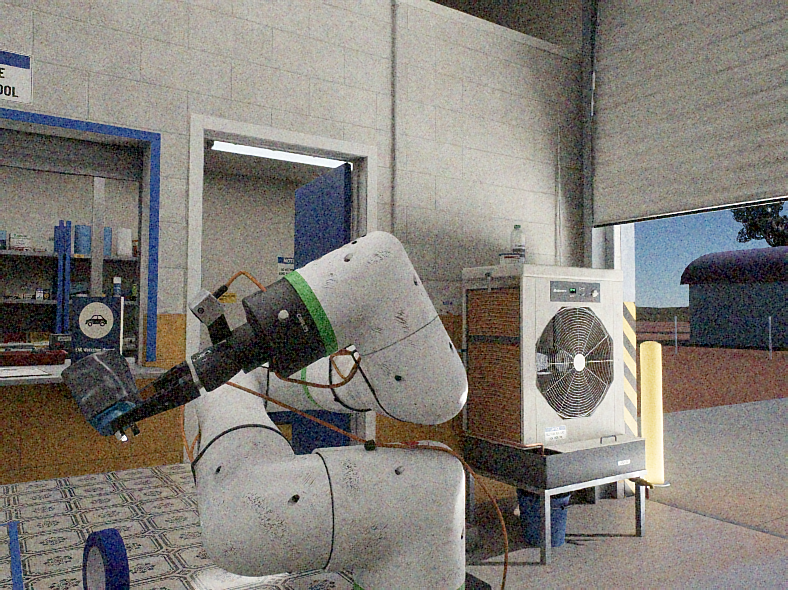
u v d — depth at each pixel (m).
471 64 3.759
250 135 2.969
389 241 0.707
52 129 2.566
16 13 2.468
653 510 3.888
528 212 3.979
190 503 1.364
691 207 3.534
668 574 2.927
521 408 3.160
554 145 4.134
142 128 2.708
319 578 0.978
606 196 4.029
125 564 0.819
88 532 1.184
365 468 0.703
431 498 0.707
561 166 4.164
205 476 0.715
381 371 0.699
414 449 0.748
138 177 2.897
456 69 3.693
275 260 6.866
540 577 2.878
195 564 1.032
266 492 0.657
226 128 2.906
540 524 3.049
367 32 3.360
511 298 3.265
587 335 3.717
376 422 3.301
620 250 4.234
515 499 3.825
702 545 3.303
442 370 0.695
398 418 0.742
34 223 5.618
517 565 3.013
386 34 3.427
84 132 2.604
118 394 0.617
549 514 3.040
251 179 6.749
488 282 3.376
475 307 3.501
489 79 3.835
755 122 3.278
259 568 0.652
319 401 0.998
